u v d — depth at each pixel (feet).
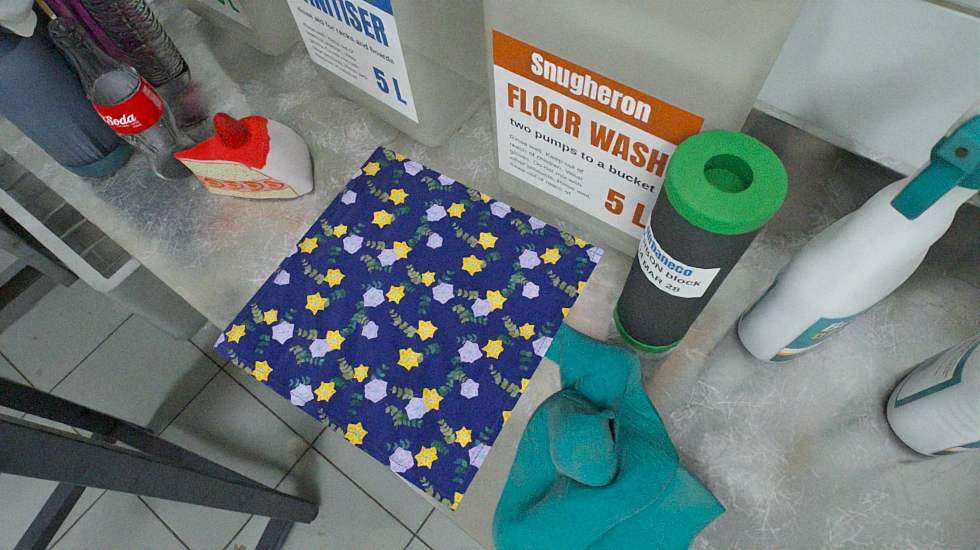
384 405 1.499
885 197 1.054
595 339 1.494
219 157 1.661
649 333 1.419
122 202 1.878
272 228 1.789
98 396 4.340
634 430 1.332
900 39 1.242
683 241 1.038
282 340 1.605
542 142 1.435
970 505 1.303
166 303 4.080
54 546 3.861
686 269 1.102
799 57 1.413
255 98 2.060
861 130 1.457
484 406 1.480
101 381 4.395
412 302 1.633
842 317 1.194
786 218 1.684
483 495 1.383
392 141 1.922
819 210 1.680
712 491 1.352
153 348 4.496
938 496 1.316
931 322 1.508
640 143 1.226
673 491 1.288
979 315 1.509
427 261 1.691
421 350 1.564
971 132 0.731
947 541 1.273
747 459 1.380
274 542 3.362
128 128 1.654
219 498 2.591
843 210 1.626
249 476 3.989
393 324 1.605
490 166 1.845
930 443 1.287
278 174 1.708
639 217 1.438
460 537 3.719
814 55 1.386
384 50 1.563
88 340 4.567
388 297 1.646
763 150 0.994
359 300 1.647
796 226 1.669
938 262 1.560
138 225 1.830
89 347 4.538
